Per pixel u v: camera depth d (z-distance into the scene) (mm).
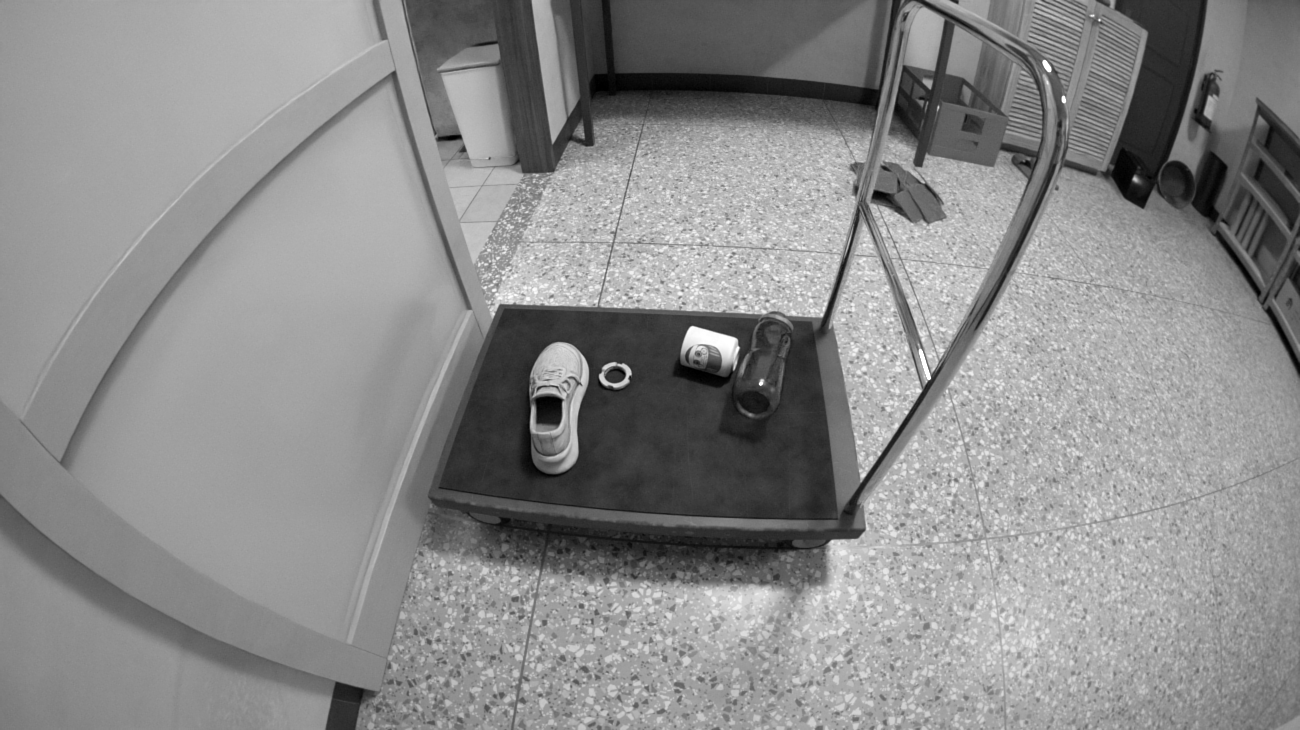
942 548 833
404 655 742
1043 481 892
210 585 373
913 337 566
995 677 634
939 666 677
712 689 708
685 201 1656
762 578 838
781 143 1954
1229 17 825
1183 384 1000
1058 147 273
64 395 211
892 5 1829
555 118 1797
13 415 144
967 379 1105
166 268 340
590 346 1006
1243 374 968
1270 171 1037
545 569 867
